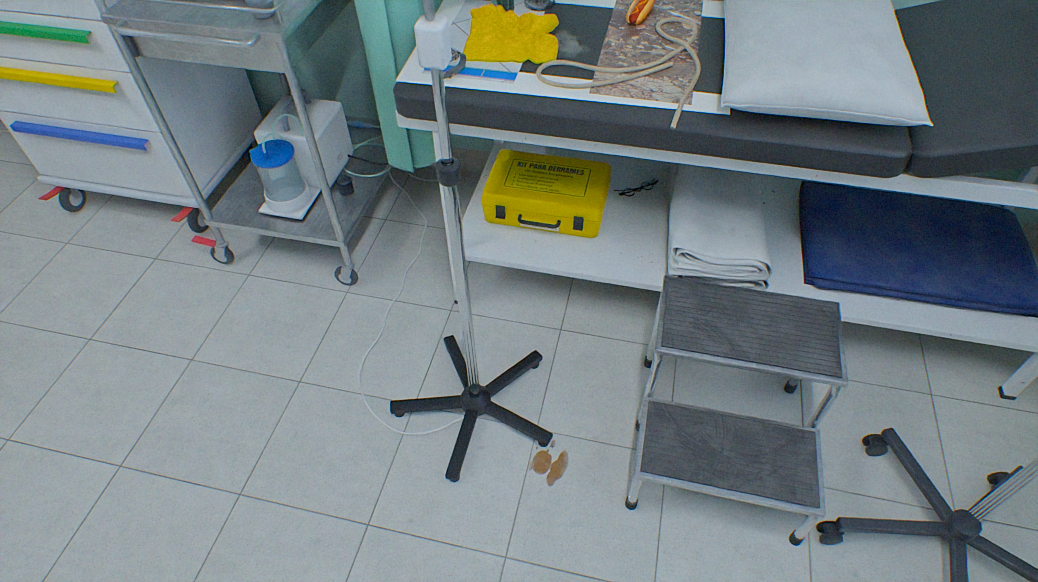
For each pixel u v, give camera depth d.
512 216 1.861
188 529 1.563
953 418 1.717
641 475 1.443
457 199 1.204
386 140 1.882
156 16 1.487
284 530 1.557
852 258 1.749
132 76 1.774
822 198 1.877
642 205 1.946
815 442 1.482
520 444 1.691
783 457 1.460
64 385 1.836
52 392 1.822
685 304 1.518
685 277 1.720
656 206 1.942
